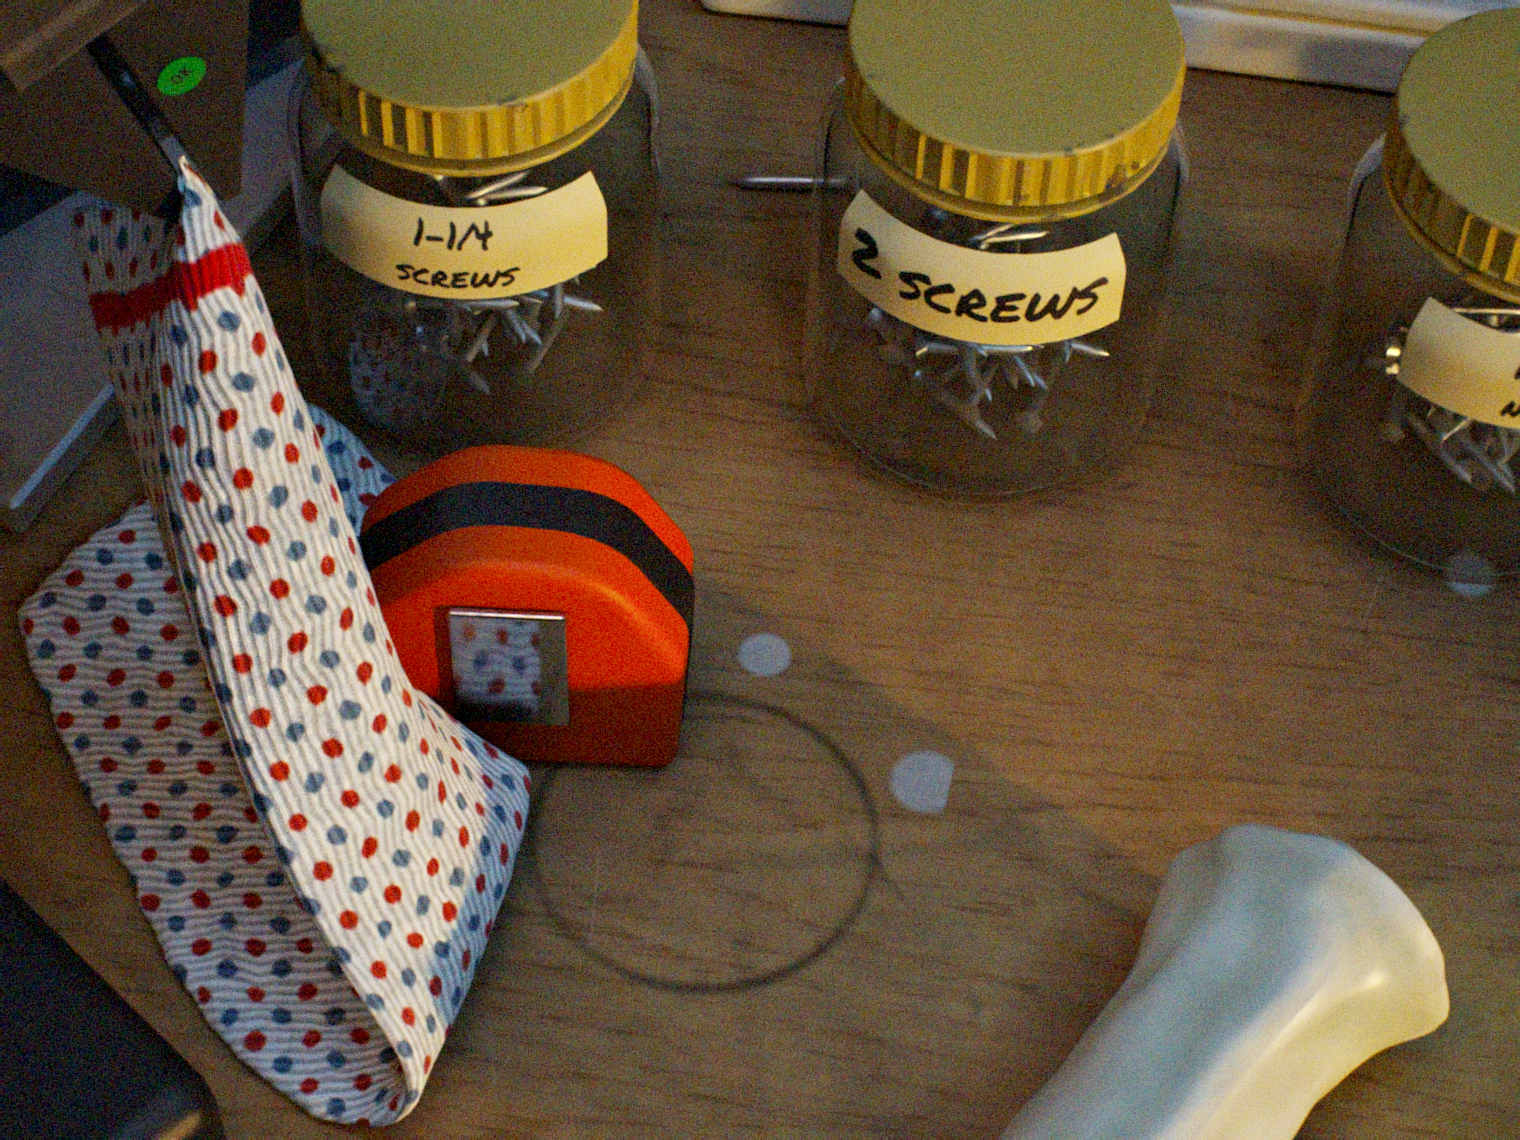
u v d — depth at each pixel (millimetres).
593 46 682
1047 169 670
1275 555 748
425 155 682
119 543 726
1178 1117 611
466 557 656
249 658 621
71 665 713
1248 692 725
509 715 688
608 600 660
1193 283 796
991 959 683
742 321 785
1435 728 721
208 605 618
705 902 690
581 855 696
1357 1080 668
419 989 645
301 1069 659
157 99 572
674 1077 665
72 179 577
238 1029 664
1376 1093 666
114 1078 604
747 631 732
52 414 747
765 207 807
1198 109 832
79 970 619
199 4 558
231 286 599
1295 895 632
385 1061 659
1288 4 815
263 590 616
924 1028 673
